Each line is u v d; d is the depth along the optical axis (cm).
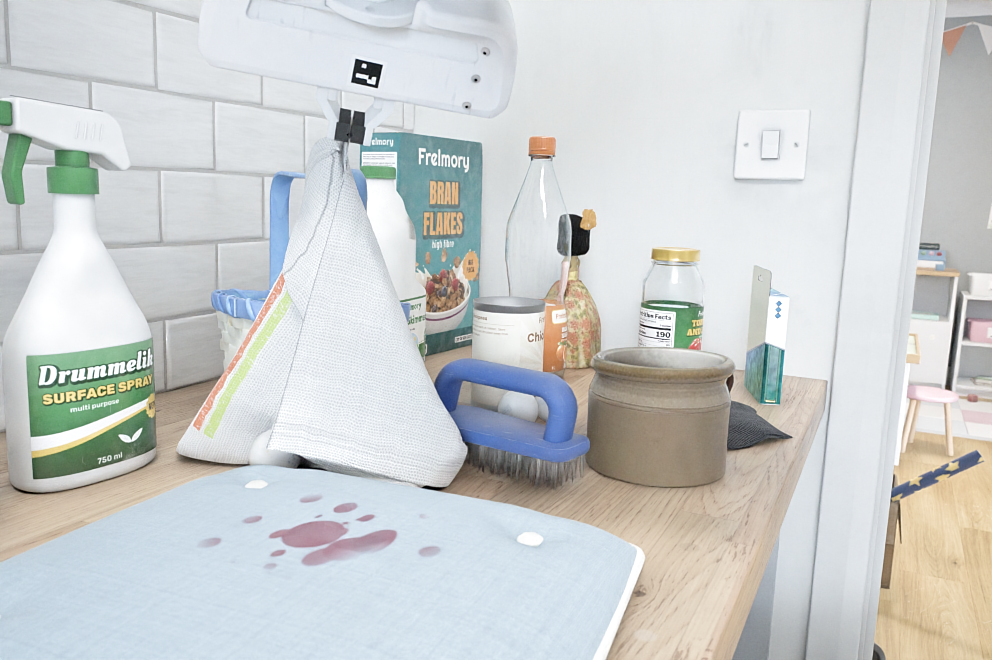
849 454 101.9
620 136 111.3
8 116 53.3
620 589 42.2
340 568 38.8
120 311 60.1
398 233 90.5
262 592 36.2
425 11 49.3
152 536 41.7
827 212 101.2
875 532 103.4
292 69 52.2
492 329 81.2
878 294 98.3
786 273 104.2
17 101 53.4
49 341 55.8
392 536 42.4
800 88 100.7
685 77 106.6
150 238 82.7
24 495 57.0
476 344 83.0
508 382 63.0
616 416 63.4
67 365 56.6
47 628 33.0
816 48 99.4
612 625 39.3
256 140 94.8
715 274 108.1
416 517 45.2
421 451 58.9
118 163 59.9
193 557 39.4
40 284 56.5
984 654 211.1
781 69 101.4
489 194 121.1
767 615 108.7
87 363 57.7
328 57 51.8
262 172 96.4
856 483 102.0
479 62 52.7
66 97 73.0
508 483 62.5
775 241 104.3
